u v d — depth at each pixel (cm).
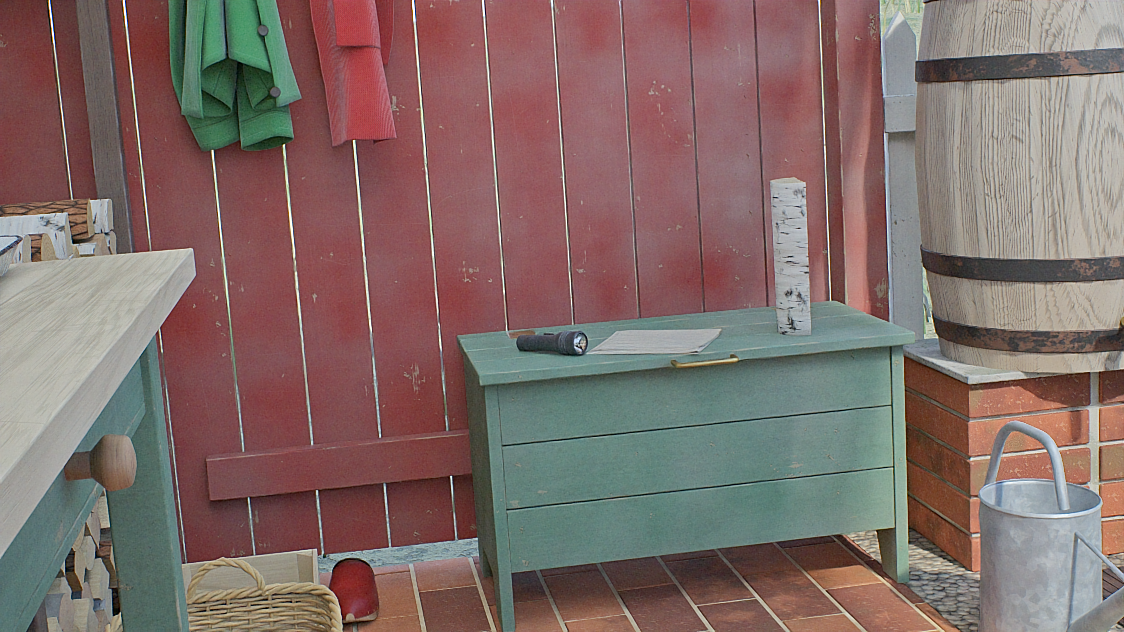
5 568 73.9
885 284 280.0
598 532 244.0
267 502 274.6
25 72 256.0
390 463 273.2
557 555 243.5
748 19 275.4
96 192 261.1
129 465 91.7
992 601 221.8
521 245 275.0
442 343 275.4
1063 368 246.3
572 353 242.0
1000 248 245.5
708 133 277.5
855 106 273.7
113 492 133.3
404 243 271.4
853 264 278.4
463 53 267.8
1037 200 240.0
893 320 287.7
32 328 93.6
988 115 242.4
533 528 242.1
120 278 118.2
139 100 259.9
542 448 240.3
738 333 253.7
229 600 195.4
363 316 272.3
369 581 255.6
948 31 248.4
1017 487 231.5
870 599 247.4
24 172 258.6
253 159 264.7
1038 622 215.8
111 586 220.0
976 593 246.6
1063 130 236.5
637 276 280.0
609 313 279.7
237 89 256.9
